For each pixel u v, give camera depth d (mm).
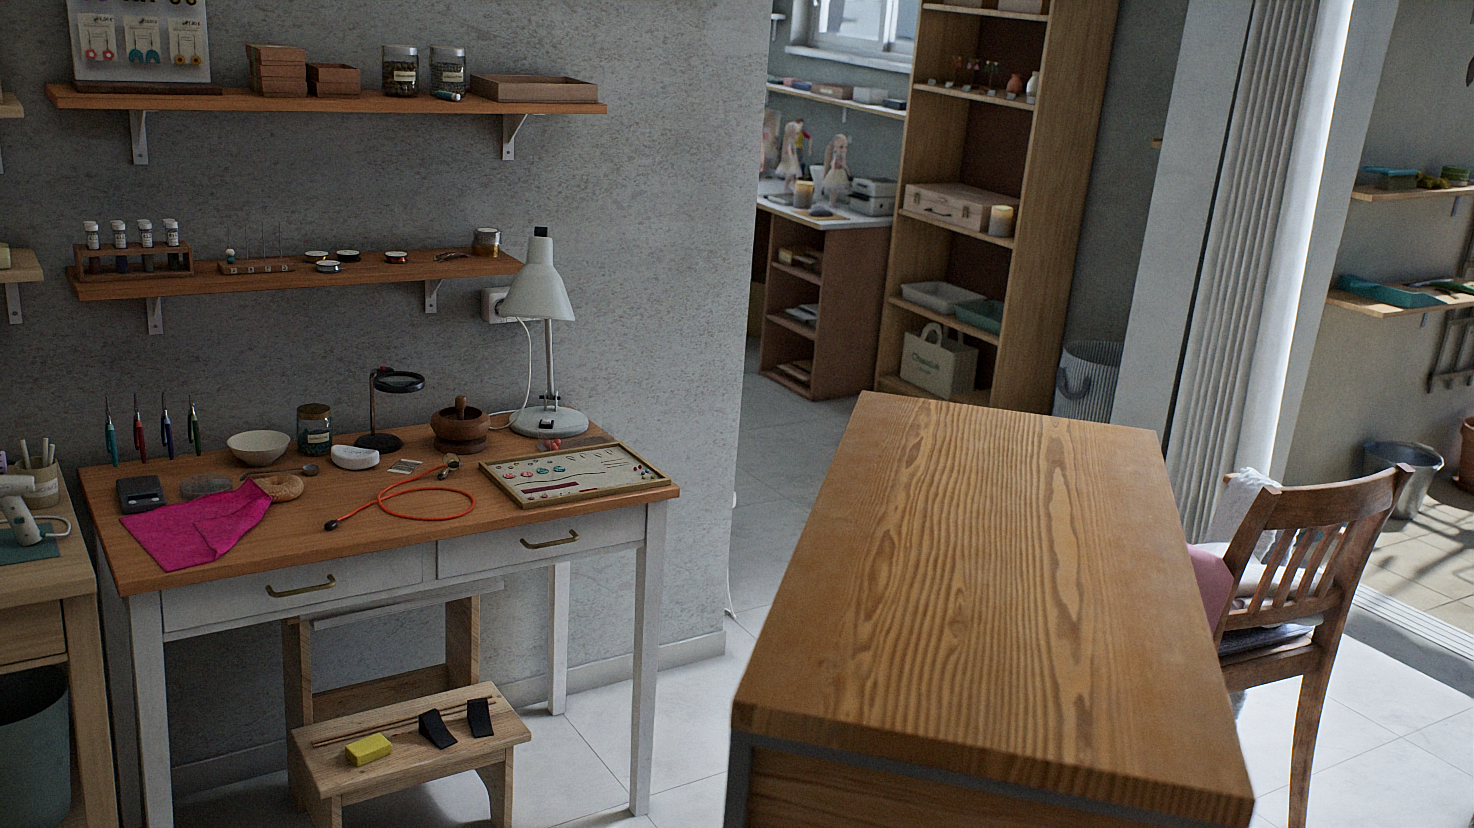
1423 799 2907
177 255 2160
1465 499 4708
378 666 2741
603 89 2585
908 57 5483
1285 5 3405
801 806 1335
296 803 2564
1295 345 3930
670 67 2649
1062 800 1238
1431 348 4627
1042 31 4683
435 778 2396
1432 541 4313
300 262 2316
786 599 1476
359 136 2357
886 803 1311
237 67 2211
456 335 2588
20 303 2153
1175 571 1627
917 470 1888
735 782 1314
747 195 2852
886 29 5612
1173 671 1388
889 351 5251
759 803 1345
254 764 2653
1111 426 2143
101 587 2308
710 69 2700
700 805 2679
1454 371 4726
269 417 2438
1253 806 1182
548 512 2248
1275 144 3490
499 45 2442
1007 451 1993
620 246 2722
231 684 2576
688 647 3187
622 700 3029
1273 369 3650
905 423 2081
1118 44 4421
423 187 2452
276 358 2409
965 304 4901
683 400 2941
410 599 2353
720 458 3055
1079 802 1234
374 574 2131
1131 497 1851
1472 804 2905
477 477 2358
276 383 2424
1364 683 3378
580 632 3001
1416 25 3954
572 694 3038
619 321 2781
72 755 2343
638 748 2570
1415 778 2983
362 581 2123
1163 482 1917
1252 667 2526
